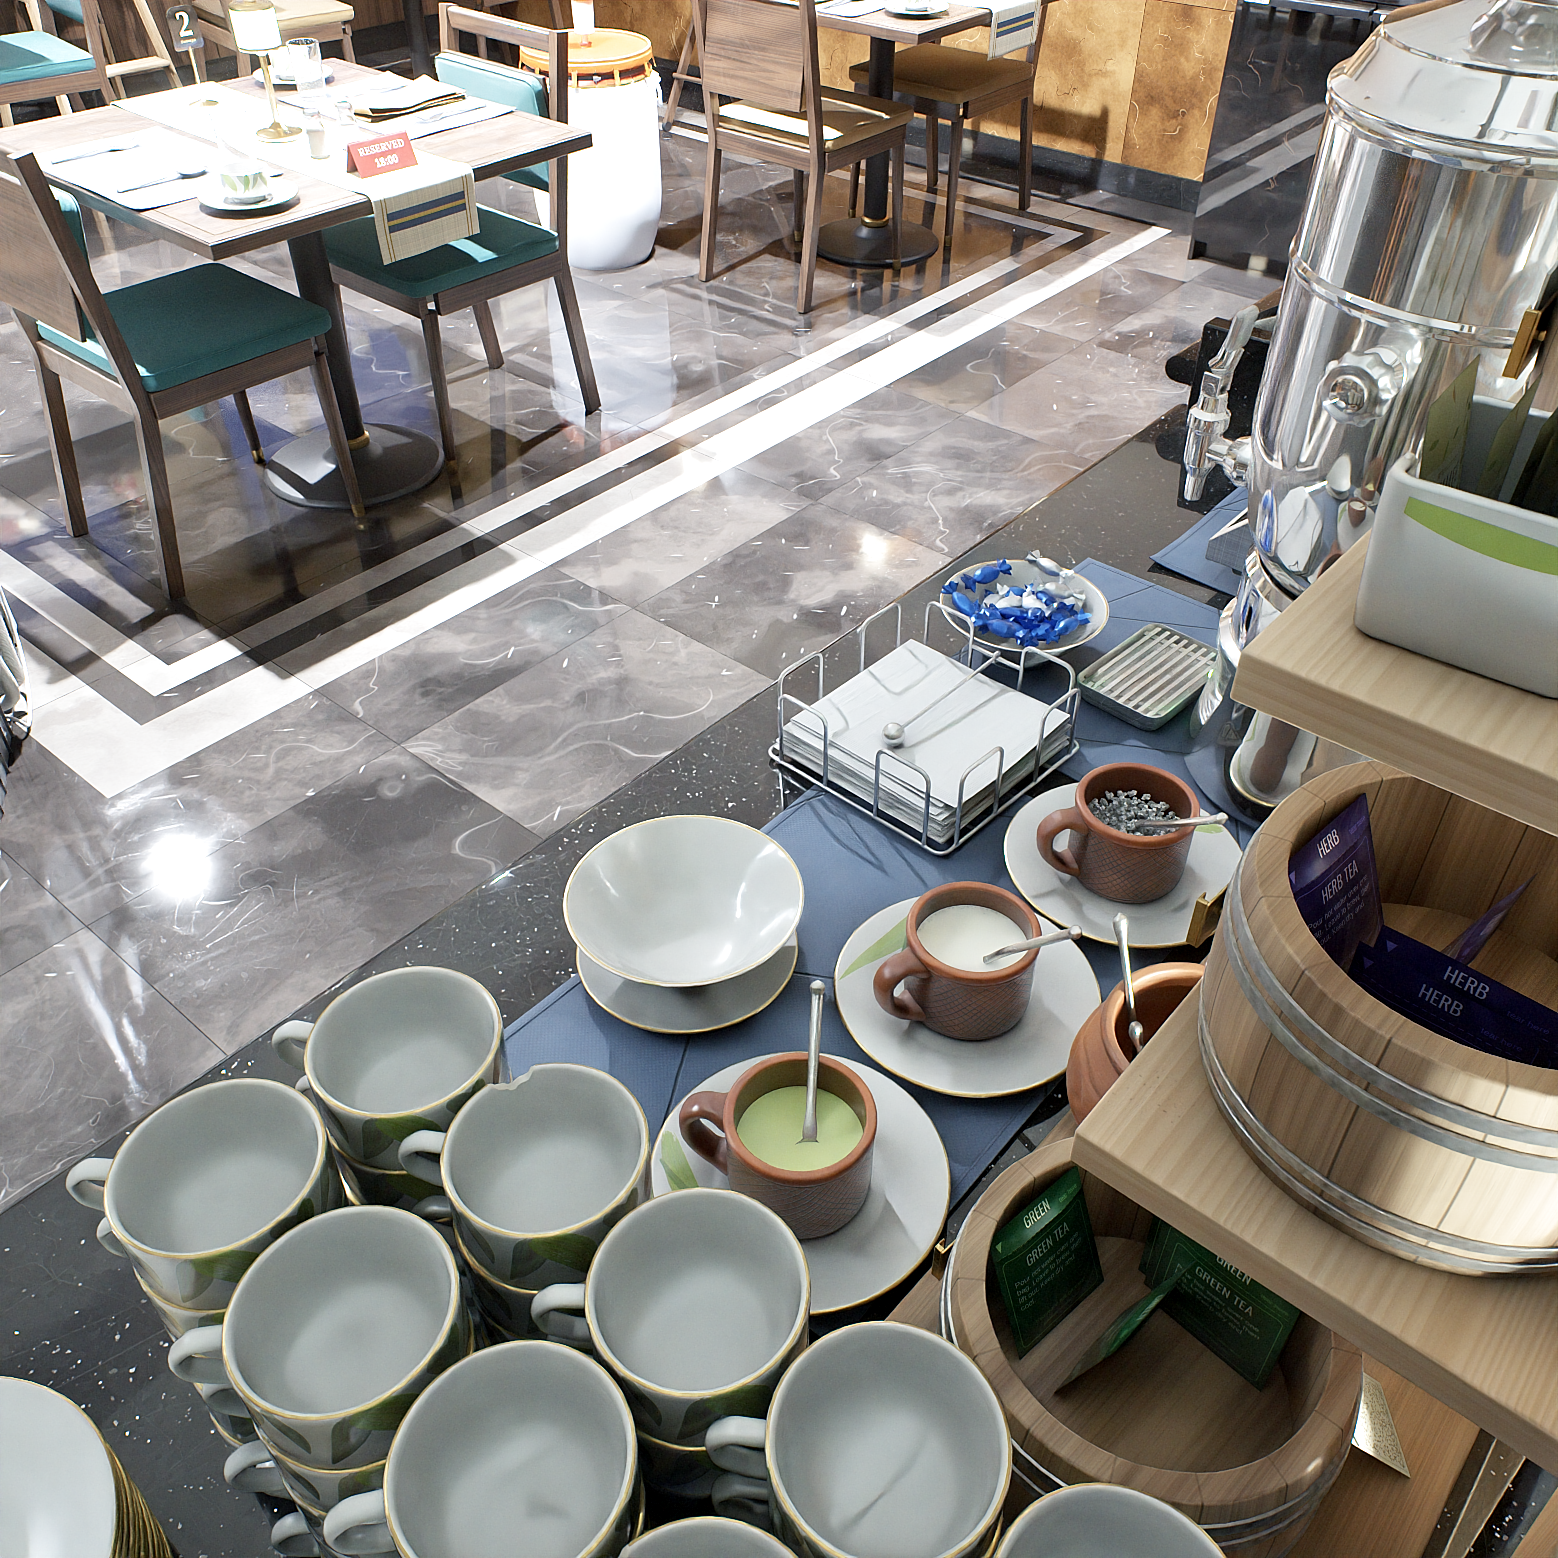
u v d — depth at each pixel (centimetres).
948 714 111.8
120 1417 72.0
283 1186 62.0
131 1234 57.1
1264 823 57.9
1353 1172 51.0
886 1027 89.5
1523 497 43.8
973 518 318.3
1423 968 50.1
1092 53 476.0
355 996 65.4
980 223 470.5
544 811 240.2
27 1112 192.3
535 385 372.2
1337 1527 66.2
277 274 432.2
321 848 233.0
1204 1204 54.8
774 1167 74.4
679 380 374.9
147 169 269.6
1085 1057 77.9
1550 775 41.7
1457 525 42.8
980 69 437.7
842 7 380.3
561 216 326.2
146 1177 59.9
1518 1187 47.9
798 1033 90.8
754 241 457.0
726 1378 55.3
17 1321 76.0
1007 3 383.5
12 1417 61.4
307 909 222.0
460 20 322.8
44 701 264.0
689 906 97.2
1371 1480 67.8
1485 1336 50.7
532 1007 92.8
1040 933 87.6
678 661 274.7
